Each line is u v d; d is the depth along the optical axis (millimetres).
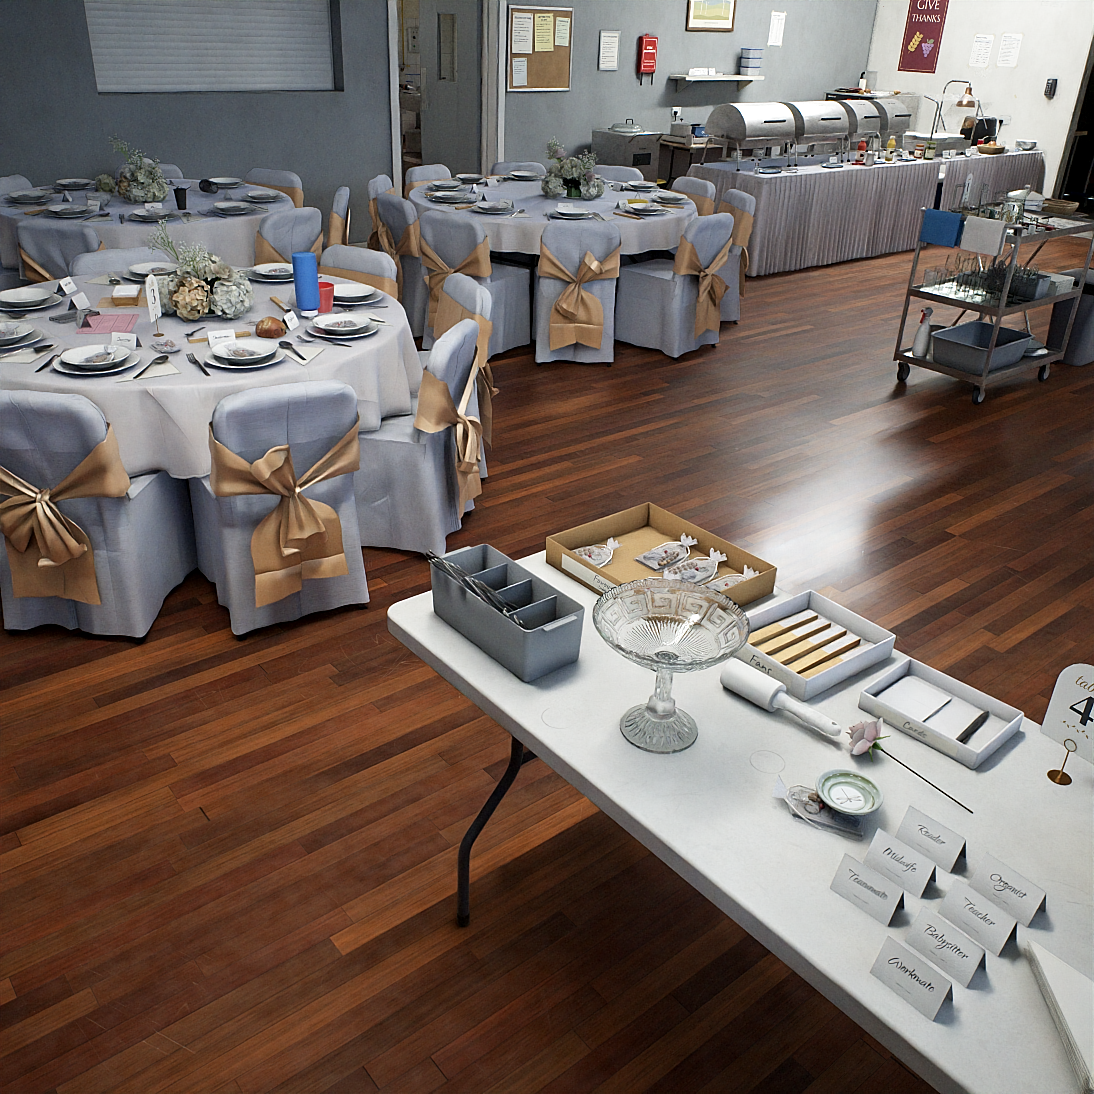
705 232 5636
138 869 2296
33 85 6292
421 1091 1850
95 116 6577
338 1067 1885
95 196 5429
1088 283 5844
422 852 2374
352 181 7888
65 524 2880
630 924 2208
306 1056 1903
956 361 5404
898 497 4275
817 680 1714
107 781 2549
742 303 7134
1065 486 4446
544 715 1656
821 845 1416
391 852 2370
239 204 5551
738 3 9712
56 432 2778
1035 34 9831
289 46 7345
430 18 8770
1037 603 3521
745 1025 1996
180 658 3037
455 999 2024
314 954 2108
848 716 1684
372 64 7629
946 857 1382
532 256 7181
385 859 2350
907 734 1645
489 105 8502
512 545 3761
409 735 2755
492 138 8588
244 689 2912
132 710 2807
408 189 6895
